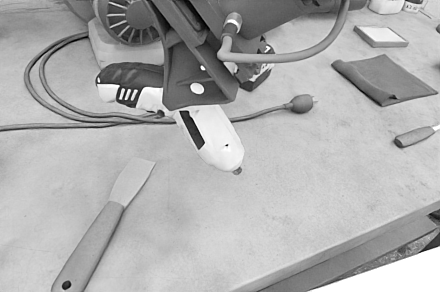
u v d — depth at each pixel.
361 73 0.717
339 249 0.420
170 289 0.334
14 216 0.366
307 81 0.673
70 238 0.357
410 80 0.728
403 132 0.593
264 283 0.376
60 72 0.571
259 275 0.359
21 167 0.415
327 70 0.719
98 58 0.576
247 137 0.520
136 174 0.425
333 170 0.495
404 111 0.645
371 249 1.070
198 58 0.239
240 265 0.364
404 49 0.866
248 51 0.247
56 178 0.411
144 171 0.433
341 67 0.712
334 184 0.474
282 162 0.491
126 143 0.472
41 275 0.325
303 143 0.530
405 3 1.084
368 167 0.511
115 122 0.487
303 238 0.401
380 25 0.968
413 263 0.432
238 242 0.384
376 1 1.029
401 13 1.076
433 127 0.599
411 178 0.508
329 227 0.418
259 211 0.420
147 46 0.589
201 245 0.374
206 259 0.363
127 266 0.344
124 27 0.559
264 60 0.206
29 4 0.708
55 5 0.731
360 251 1.059
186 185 0.433
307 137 0.542
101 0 0.497
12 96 0.508
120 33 0.530
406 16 1.062
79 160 0.437
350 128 0.578
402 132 0.592
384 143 0.561
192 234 0.383
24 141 0.446
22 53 0.595
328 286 0.392
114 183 0.418
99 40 0.572
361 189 0.475
